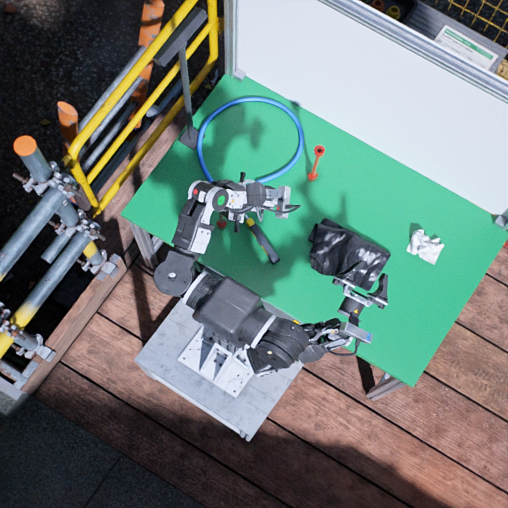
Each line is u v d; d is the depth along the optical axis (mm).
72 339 3323
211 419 3289
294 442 3274
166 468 3245
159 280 2175
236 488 3233
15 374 3130
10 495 3217
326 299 2655
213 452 3261
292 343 2137
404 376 2605
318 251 2683
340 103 2622
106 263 3214
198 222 2149
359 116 2629
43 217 2256
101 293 3291
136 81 3051
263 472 3248
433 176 2719
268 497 3227
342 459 3262
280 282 2666
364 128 2684
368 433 3285
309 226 2707
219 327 2122
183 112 3570
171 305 3386
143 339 3369
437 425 3296
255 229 2671
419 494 3237
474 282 2674
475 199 2700
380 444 3277
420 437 3286
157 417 3287
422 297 2661
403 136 2587
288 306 2649
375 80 2379
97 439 3268
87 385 3311
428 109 2360
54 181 2254
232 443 3270
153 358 2865
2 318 2629
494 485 3287
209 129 2776
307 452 3267
